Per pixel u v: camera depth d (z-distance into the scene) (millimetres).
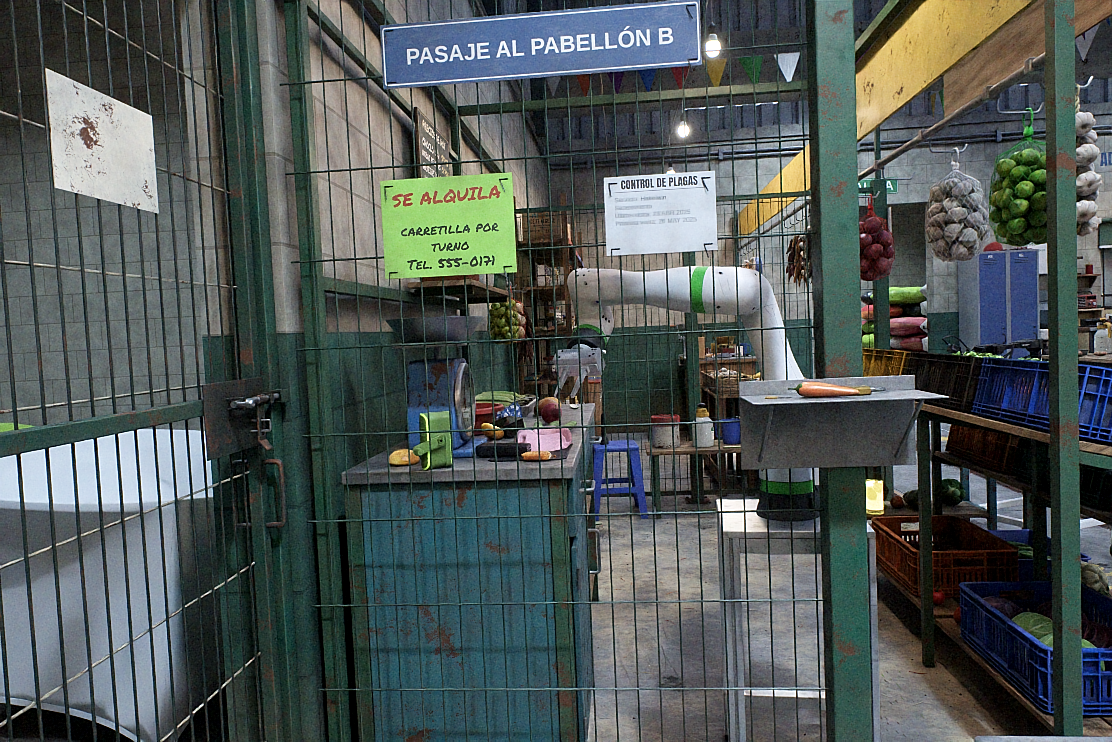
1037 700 1940
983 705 2306
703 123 8610
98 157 1211
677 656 2744
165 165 5330
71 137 1152
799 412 1633
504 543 1837
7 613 2249
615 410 8738
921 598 2580
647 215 1674
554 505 1819
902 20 2543
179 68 5283
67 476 2309
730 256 8529
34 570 2201
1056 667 1700
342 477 1847
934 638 2799
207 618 2354
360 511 1863
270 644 1685
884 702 2350
